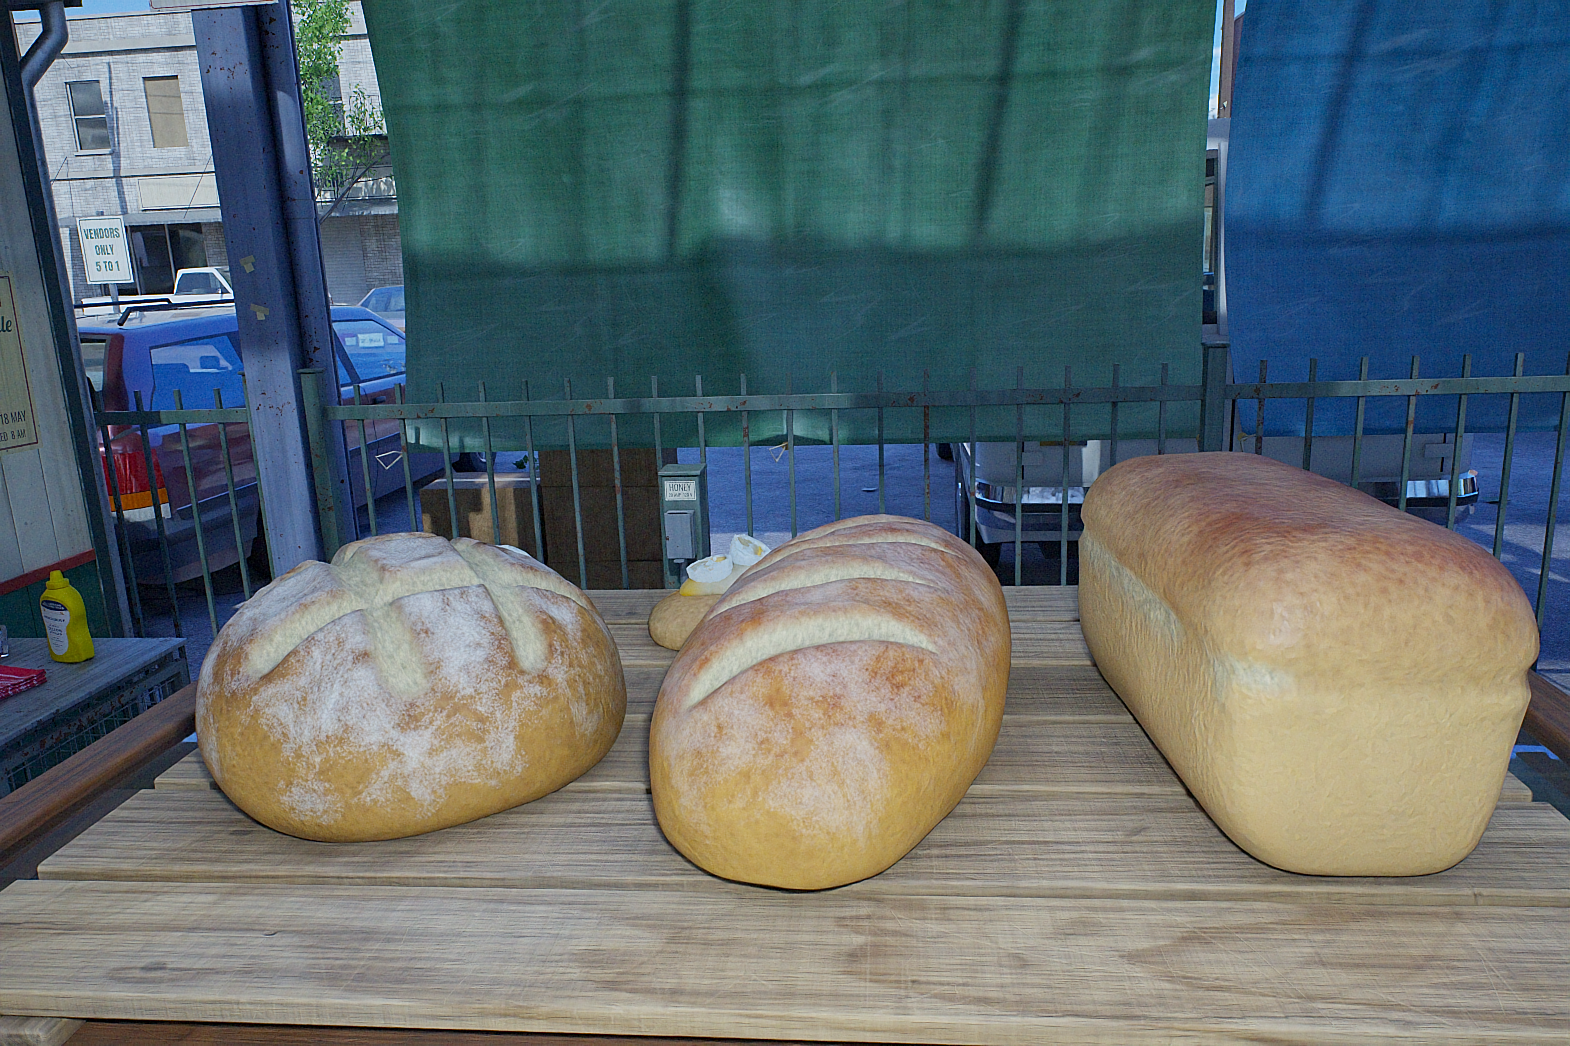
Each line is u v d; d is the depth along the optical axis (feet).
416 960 1.247
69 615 7.688
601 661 1.687
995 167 10.630
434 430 11.325
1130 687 1.662
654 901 1.342
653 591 2.578
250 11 10.304
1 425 8.897
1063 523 10.292
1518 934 1.215
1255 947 1.211
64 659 7.759
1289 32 9.947
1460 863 1.354
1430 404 10.631
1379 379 10.647
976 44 10.177
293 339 10.963
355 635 1.502
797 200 10.813
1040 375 11.006
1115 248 10.718
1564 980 1.139
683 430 11.319
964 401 10.110
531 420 11.555
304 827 1.466
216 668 1.556
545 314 11.514
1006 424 11.103
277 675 1.488
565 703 1.584
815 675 1.358
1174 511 1.534
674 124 10.902
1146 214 10.591
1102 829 1.464
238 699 1.501
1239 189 10.408
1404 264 10.528
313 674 1.479
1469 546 1.275
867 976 1.188
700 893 1.355
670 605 2.229
